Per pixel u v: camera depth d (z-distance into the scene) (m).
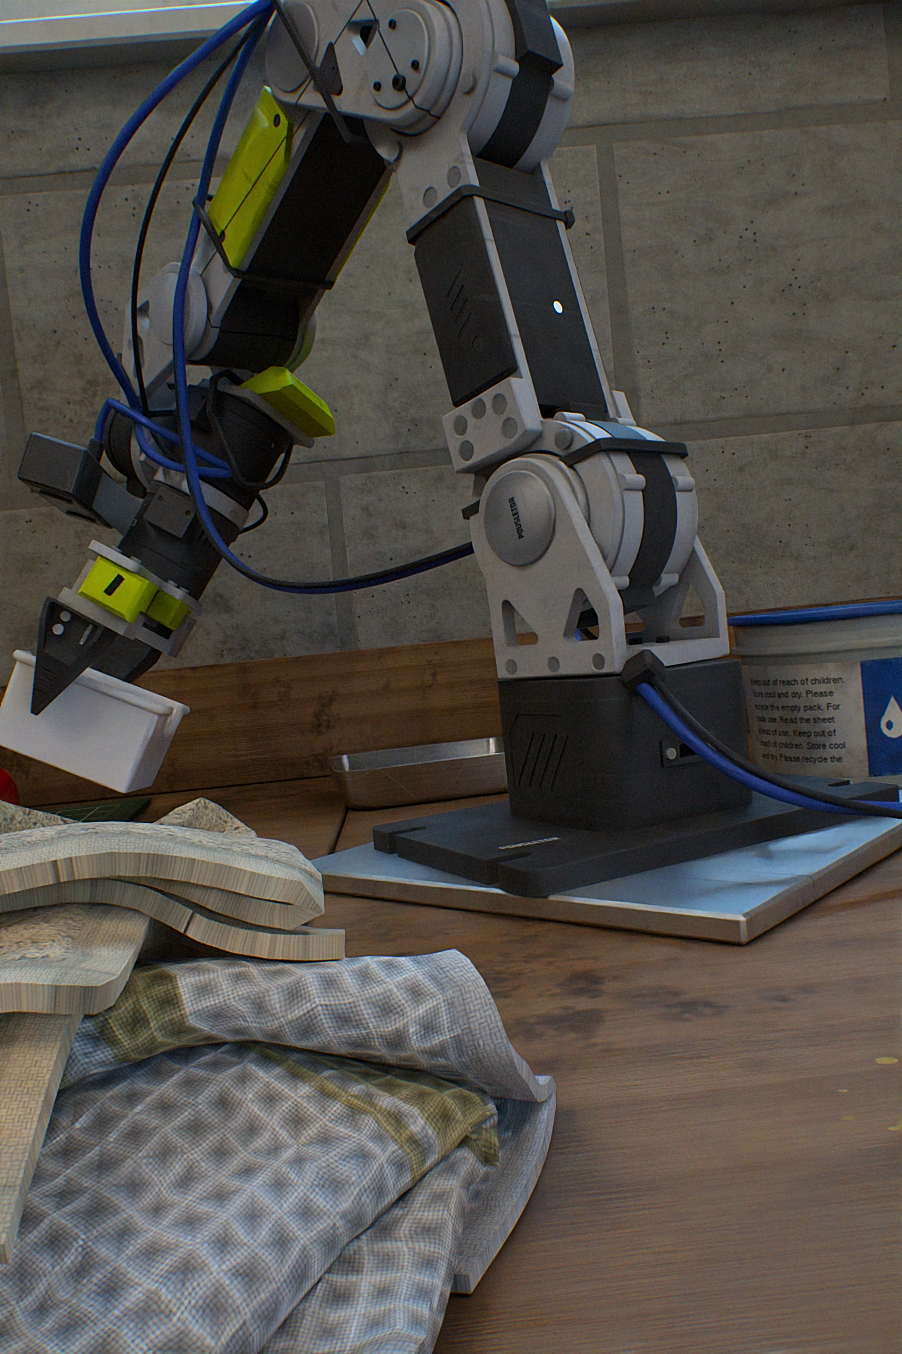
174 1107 0.163
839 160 0.815
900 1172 0.185
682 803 0.415
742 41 0.808
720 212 0.813
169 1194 0.149
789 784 0.358
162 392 0.639
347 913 0.397
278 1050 0.180
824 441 0.822
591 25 0.802
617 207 0.811
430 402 0.811
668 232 0.813
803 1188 0.183
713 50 0.808
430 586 0.816
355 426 0.809
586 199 0.809
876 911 0.335
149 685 0.789
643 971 0.301
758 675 0.565
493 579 0.441
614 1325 0.153
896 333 0.822
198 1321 0.134
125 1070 0.171
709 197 0.813
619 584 0.423
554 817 0.429
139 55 0.782
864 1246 0.166
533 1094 0.196
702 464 0.819
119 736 0.596
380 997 0.173
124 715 0.596
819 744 0.540
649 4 0.782
